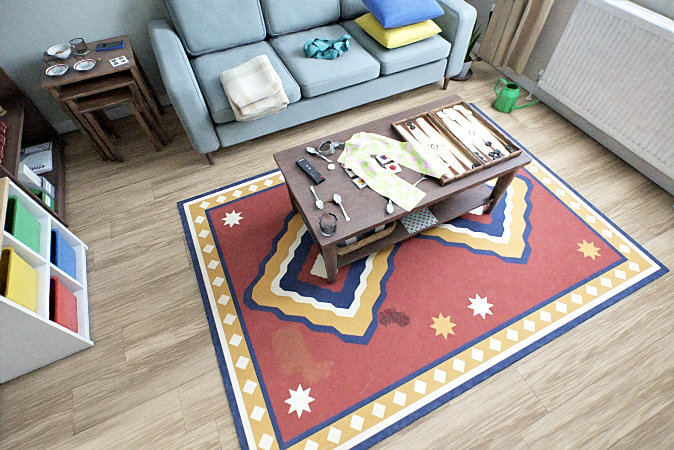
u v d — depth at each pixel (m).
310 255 1.828
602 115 2.131
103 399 1.443
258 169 2.219
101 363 1.528
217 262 1.812
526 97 2.613
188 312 1.660
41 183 1.943
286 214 1.991
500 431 1.352
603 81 2.051
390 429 1.356
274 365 1.504
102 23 2.112
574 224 1.917
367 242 1.681
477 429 1.357
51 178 2.079
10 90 2.020
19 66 2.090
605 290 1.684
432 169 1.542
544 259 1.791
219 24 2.123
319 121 2.495
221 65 2.152
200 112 1.878
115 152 2.210
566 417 1.377
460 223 1.934
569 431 1.349
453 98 1.900
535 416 1.380
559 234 1.880
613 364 1.491
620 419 1.370
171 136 2.375
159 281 1.760
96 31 2.128
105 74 1.908
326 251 1.443
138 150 2.344
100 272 1.796
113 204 2.066
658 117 1.867
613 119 2.082
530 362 1.501
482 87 2.709
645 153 1.987
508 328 1.583
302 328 1.598
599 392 1.428
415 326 1.595
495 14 2.460
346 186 1.531
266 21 2.255
